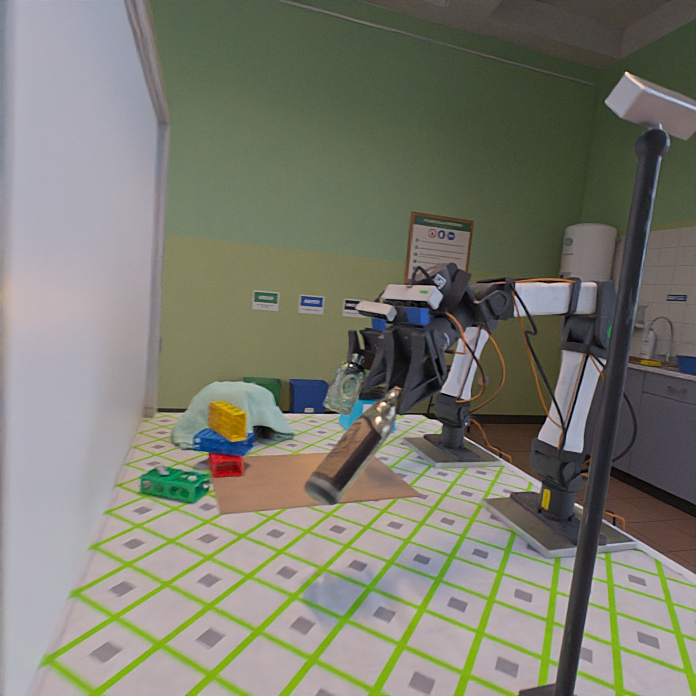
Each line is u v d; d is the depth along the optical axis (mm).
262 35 3677
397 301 689
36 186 394
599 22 4233
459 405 1206
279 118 3795
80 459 607
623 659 569
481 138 4304
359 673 510
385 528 836
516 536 852
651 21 4049
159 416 1375
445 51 4100
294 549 741
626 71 4272
